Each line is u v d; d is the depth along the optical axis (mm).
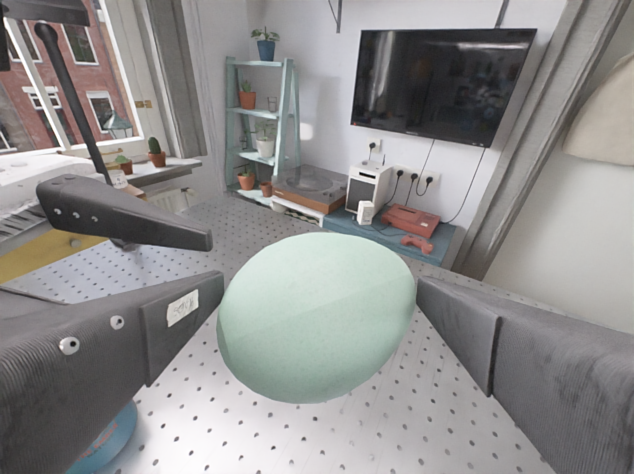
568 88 993
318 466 280
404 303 85
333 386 73
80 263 533
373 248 91
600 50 919
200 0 1381
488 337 55
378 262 85
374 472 278
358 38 1338
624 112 973
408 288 90
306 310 69
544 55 981
